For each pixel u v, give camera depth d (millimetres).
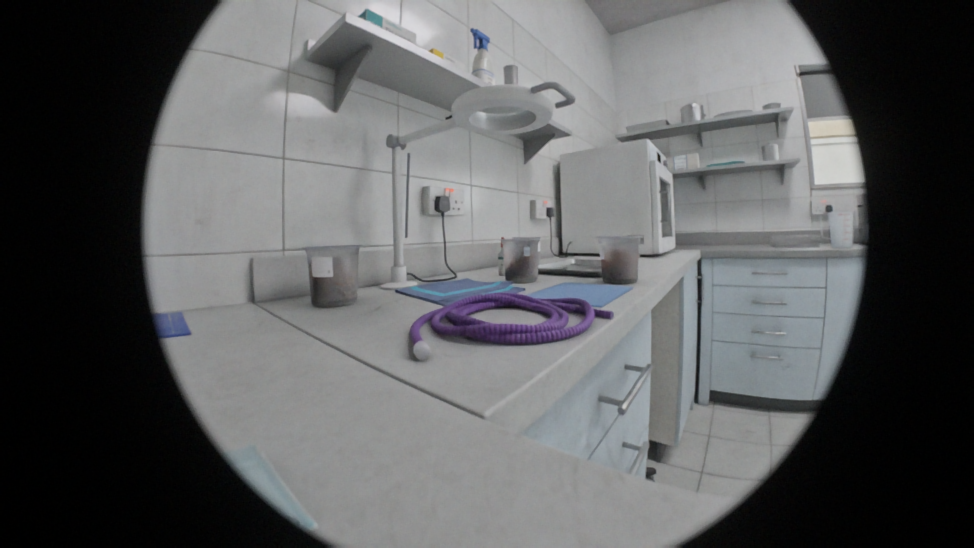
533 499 135
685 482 1098
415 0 935
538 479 148
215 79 528
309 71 684
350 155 770
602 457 455
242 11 553
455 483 147
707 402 1646
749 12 1931
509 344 353
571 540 110
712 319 1665
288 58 645
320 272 537
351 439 180
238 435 167
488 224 1194
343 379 265
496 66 1267
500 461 163
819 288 1339
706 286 1673
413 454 169
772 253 1465
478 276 919
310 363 297
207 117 522
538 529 117
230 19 535
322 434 183
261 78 601
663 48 2323
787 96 1836
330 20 720
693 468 1173
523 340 347
